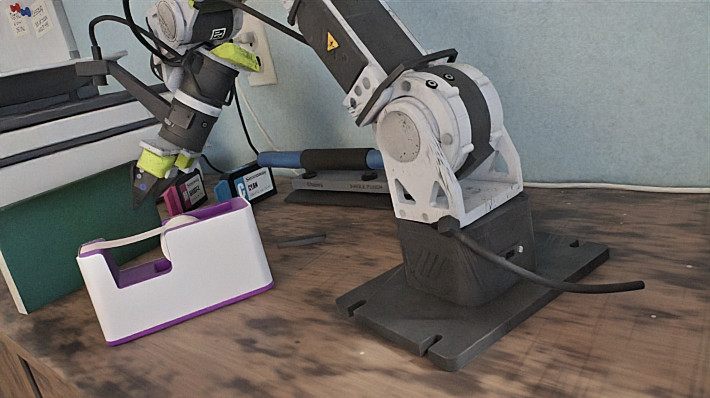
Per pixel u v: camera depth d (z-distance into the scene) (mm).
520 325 350
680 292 348
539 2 547
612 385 281
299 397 325
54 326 500
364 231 572
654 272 377
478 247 334
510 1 566
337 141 812
